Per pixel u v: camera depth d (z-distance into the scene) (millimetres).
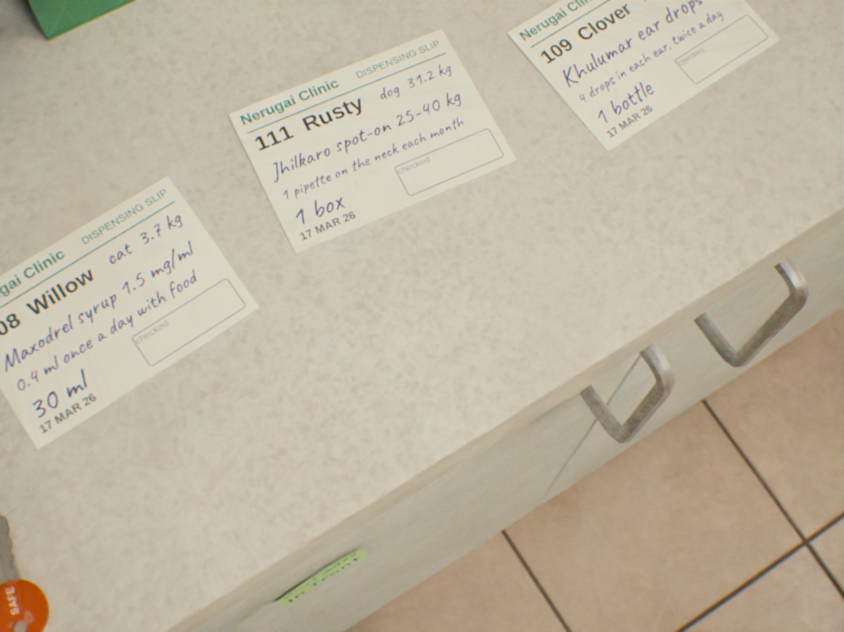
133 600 427
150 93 502
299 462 447
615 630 1303
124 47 510
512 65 513
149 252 475
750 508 1357
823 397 1407
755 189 495
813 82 516
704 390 1191
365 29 517
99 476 443
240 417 453
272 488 444
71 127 495
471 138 498
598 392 749
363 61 510
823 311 1222
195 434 450
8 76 503
